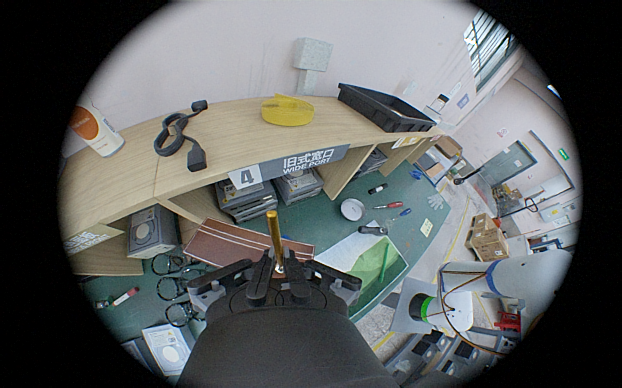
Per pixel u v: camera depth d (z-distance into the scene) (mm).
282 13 136
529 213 1538
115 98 94
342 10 156
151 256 255
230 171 142
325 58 258
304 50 219
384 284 400
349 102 334
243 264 97
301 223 473
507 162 3003
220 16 97
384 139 278
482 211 2393
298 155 184
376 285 394
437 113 464
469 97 1015
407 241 524
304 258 191
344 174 417
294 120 208
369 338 749
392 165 653
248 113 219
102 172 81
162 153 116
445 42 286
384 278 413
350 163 373
